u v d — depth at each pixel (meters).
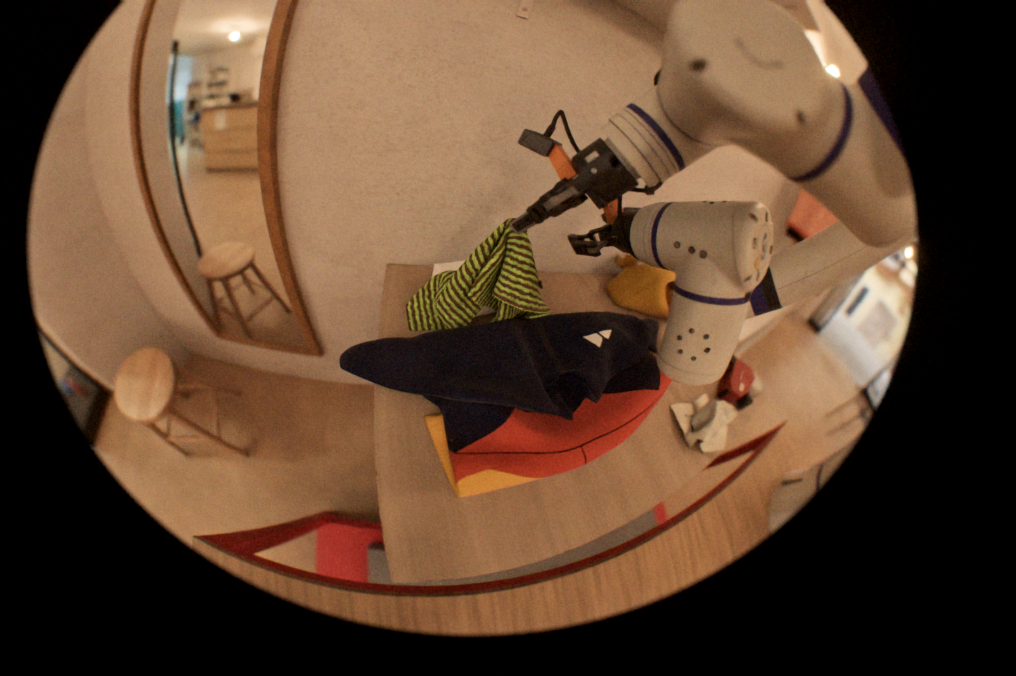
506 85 0.373
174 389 0.291
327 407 0.771
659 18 0.256
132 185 0.264
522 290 0.359
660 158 0.195
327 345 0.719
